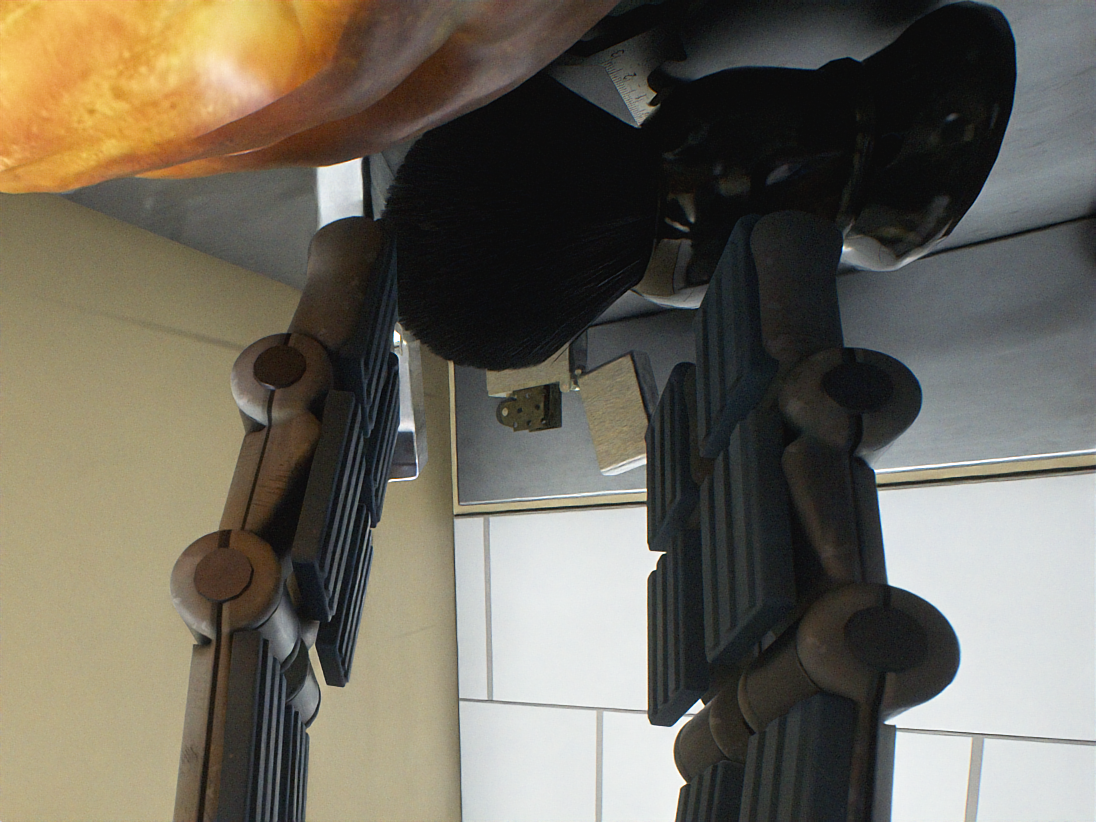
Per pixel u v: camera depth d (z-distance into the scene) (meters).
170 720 0.250
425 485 0.404
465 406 0.404
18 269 0.194
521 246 0.143
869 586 0.086
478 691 0.446
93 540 0.219
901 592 0.086
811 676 0.086
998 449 0.296
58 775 0.213
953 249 0.293
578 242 0.144
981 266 0.290
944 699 0.330
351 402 0.108
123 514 0.228
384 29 0.062
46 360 0.203
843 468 0.094
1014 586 0.312
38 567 0.204
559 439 0.381
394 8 0.060
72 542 0.213
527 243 0.143
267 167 0.090
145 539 0.236
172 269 0.240
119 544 0.228
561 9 0.070
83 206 0.210
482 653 0.440
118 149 0.075
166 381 0.241
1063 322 0.282
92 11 0.062
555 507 0.406
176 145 0.073
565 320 0.154
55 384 0.206
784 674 0.091
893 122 0.140
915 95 0.139
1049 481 0.301
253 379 0.111
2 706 0.197
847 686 0.083
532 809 0.441
